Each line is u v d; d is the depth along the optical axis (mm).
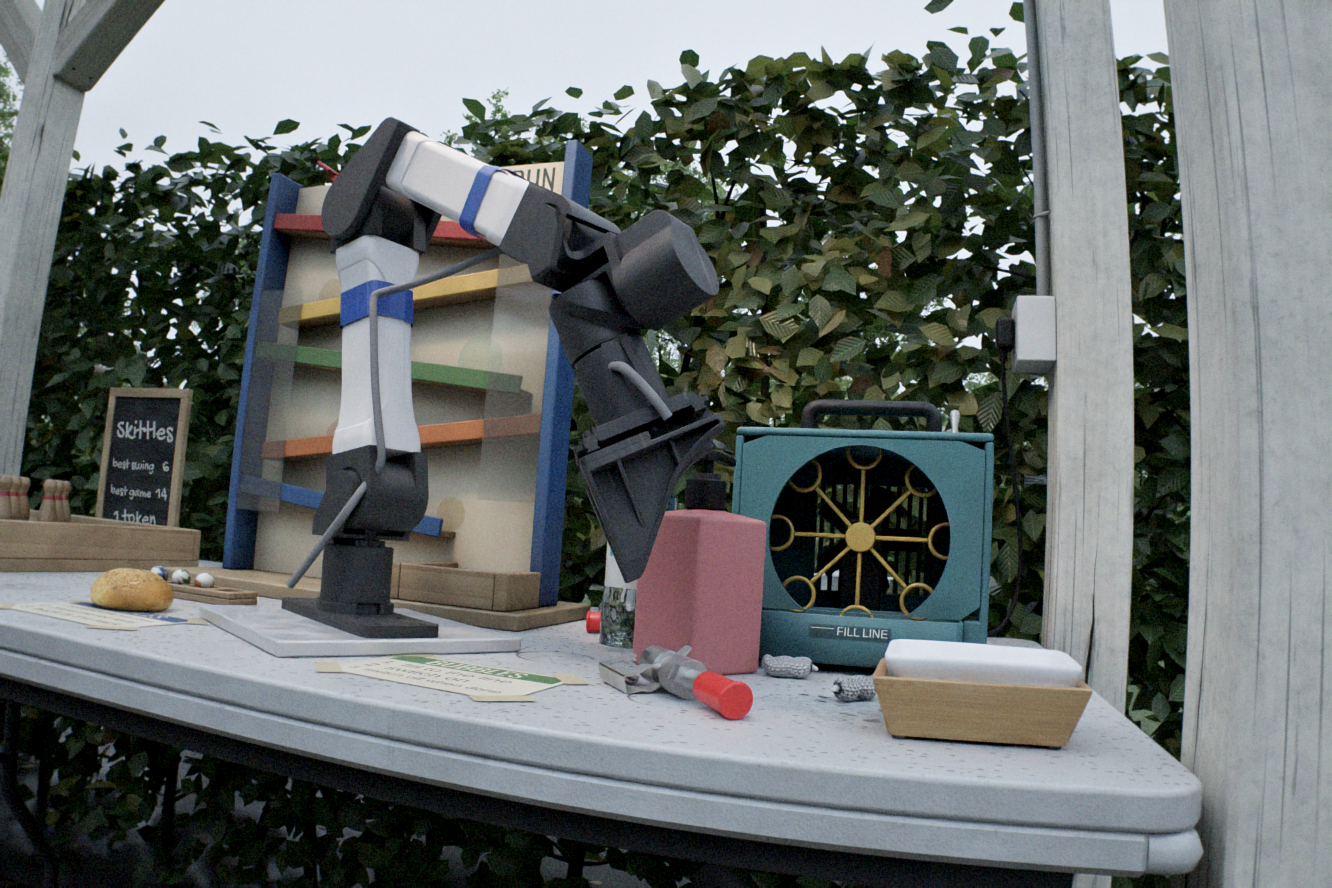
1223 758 393
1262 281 403
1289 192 404
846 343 1274
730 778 433
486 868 1428
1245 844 371
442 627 773
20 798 1363
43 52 1708
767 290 1310
